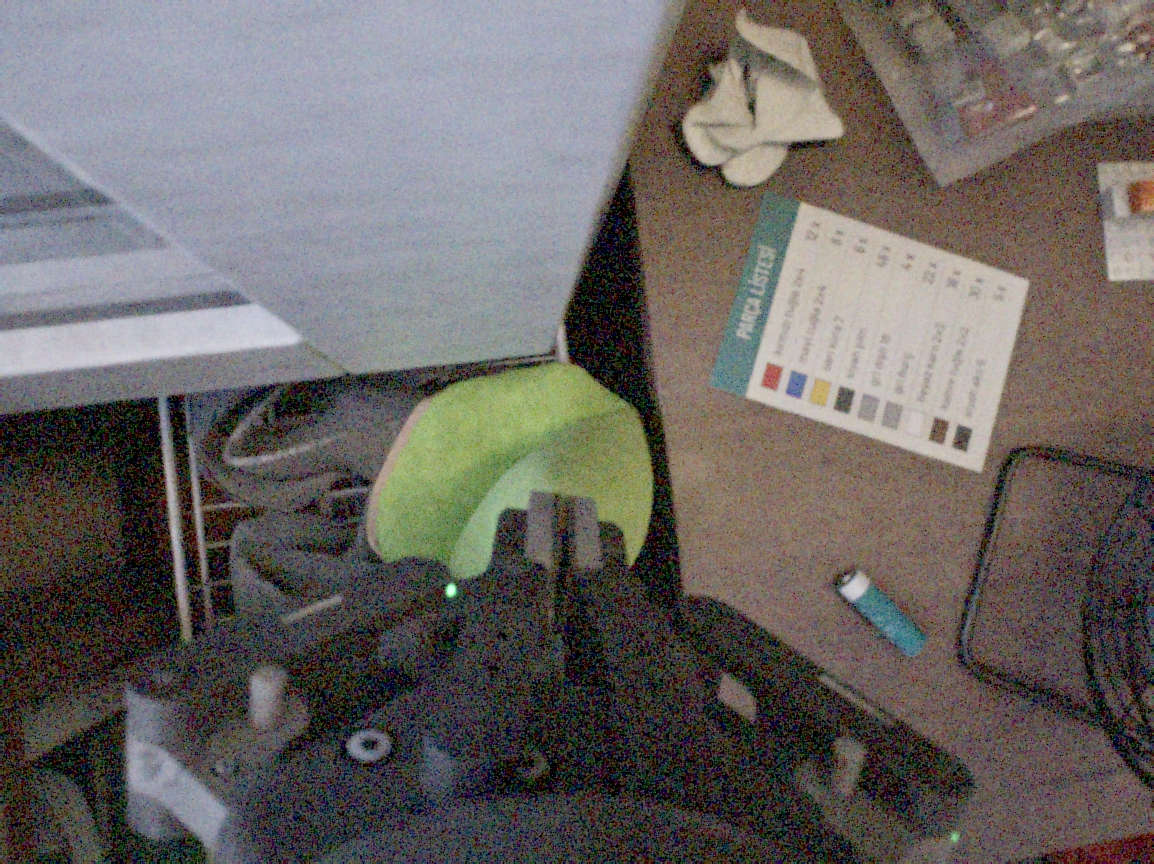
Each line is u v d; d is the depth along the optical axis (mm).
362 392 457
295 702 131
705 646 157
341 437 439
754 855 77
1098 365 456
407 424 444
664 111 443
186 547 1105
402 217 121
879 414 441
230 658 126
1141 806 441
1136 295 460
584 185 117
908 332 446
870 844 124
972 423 446
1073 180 462
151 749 118
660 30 78
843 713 140
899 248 448
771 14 452
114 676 474
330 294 160
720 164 444
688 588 427
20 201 195
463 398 445
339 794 107
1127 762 369
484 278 162
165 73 74
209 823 113
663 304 436
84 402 250
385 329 199
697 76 446
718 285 439
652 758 111
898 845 124
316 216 116
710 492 432
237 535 465
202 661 125
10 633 397
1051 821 436
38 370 197
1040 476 448
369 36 72
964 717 436
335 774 110
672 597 619
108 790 498
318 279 148
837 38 455
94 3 62
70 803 480
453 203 118
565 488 235
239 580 444
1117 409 455
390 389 458
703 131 430
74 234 195
